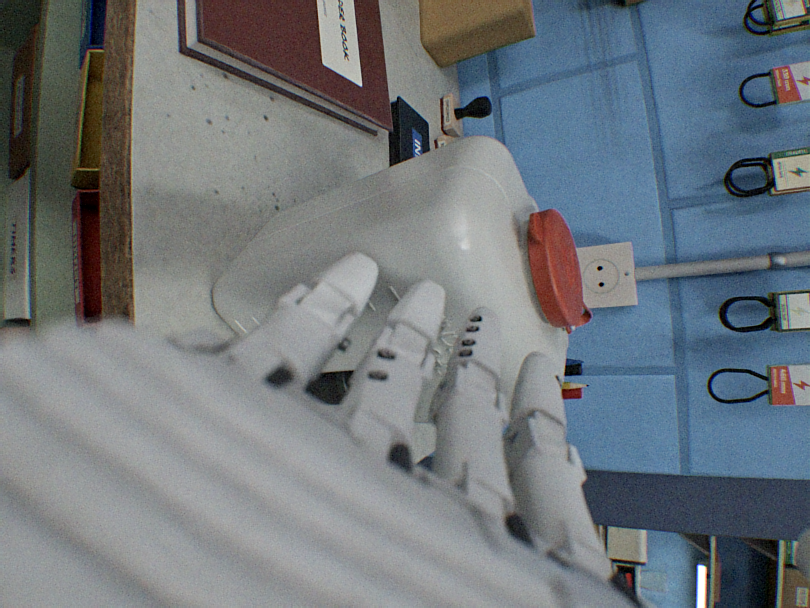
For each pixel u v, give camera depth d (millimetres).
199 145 252
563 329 222
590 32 559
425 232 162
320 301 93
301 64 305
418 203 172
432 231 161
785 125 451
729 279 485
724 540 2184
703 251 499
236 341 68
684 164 508
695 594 2243
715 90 487
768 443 463
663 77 516
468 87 649
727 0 474
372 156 420
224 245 264
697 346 503
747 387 475
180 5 240
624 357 545
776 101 411
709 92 491
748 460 473
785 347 456
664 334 521
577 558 64
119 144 219
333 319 91
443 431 86
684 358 511
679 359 514
